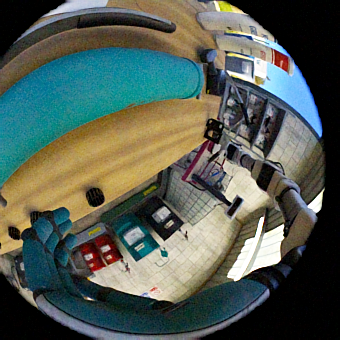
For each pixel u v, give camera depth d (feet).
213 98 0.784
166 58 0.177
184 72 0.221
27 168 0.215
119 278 4.126
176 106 0.550
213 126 0.900
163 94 0.257
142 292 3.311
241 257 2.885
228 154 1.745
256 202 4.526
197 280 3.556
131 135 0.479
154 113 0.486
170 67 0.190
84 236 4.951
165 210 6.246
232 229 5.960
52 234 0.171
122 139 0.460
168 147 0.730
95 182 0.488
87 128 0.330
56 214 0.194
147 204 6.624
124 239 5.010
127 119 0.417
